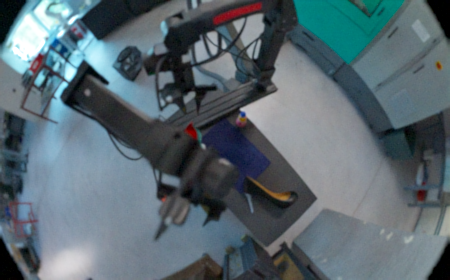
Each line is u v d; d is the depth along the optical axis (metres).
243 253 0.865
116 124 0.176
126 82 1.370
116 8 1.272
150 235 1.051
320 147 1.199
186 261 1.002
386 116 0.919
